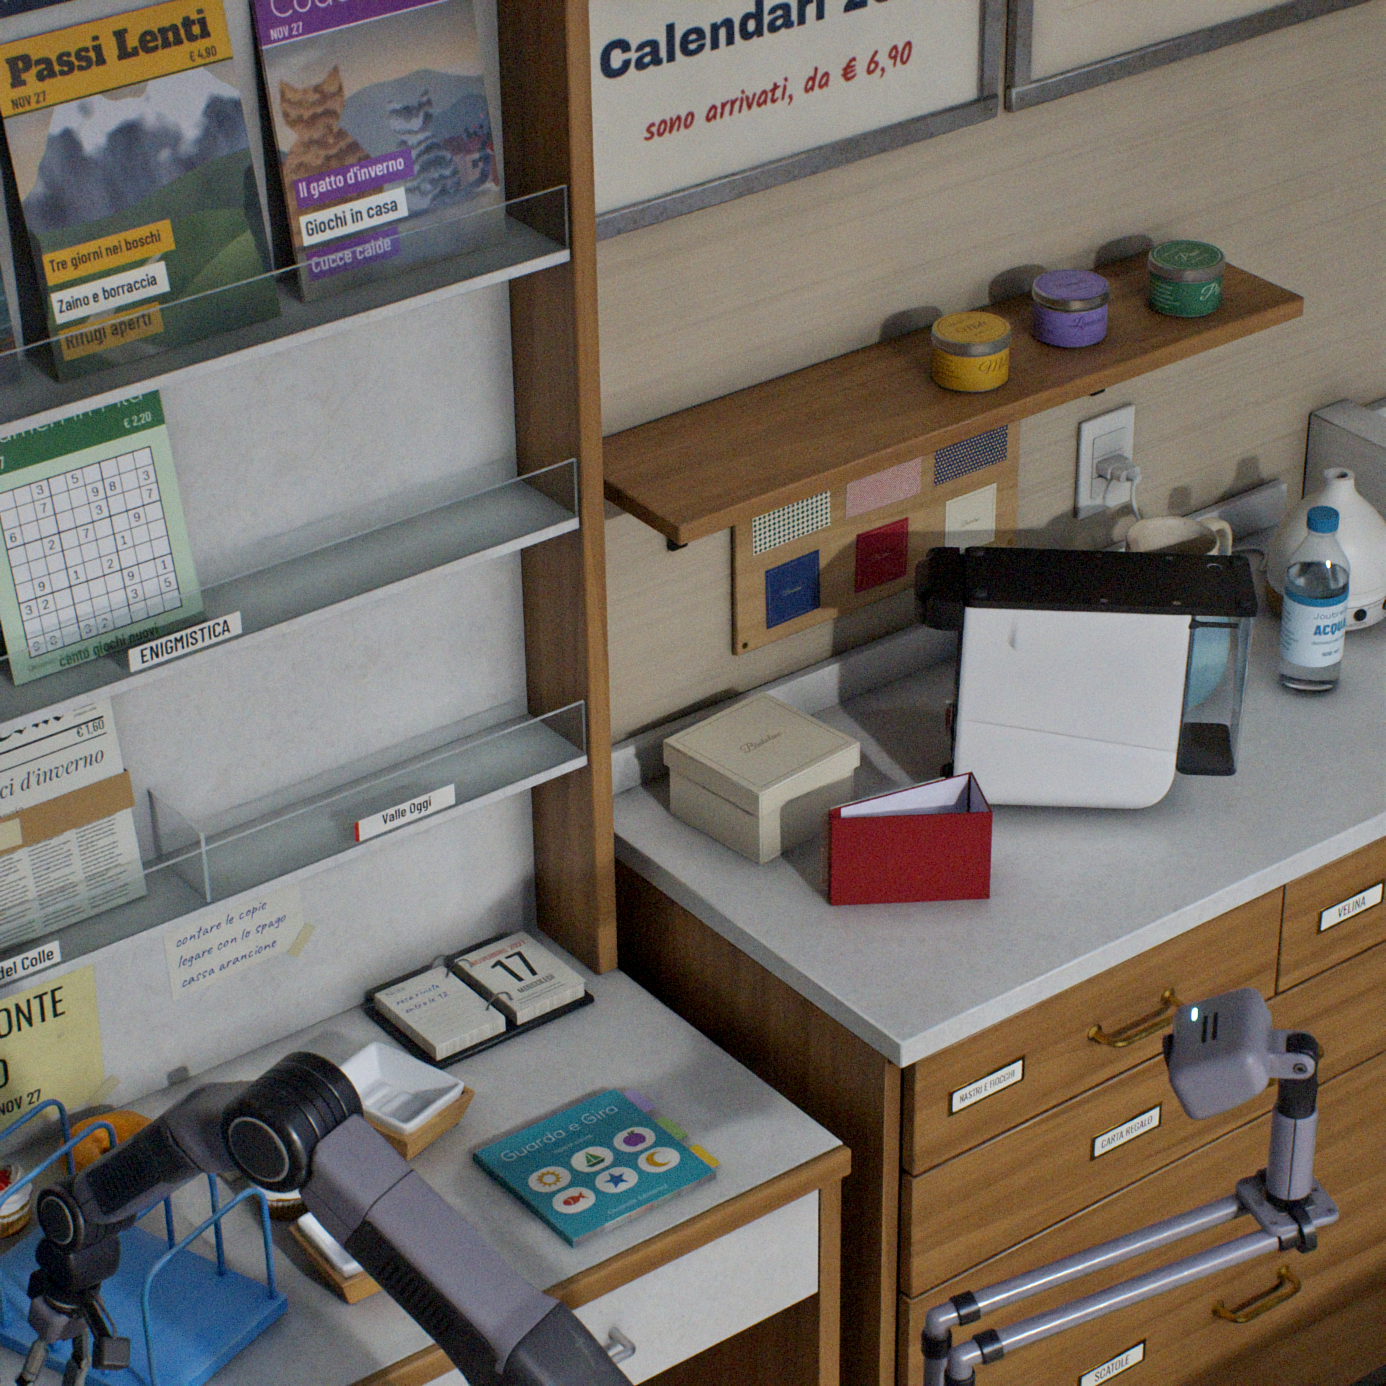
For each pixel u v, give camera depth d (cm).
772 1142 333.0
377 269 309.9
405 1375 307.2
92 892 313.2
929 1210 339.6
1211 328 362.5
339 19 301.4
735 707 360.2
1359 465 404.3
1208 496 403.6
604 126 327.2
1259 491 406.7
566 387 324.0
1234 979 354.4
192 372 296.5
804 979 336.1
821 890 347.5
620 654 357.6
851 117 345.4
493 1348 255.1
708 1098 338.9
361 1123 260.5
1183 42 368.4
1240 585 348.3
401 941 352.5
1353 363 409.6
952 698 363.2
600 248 334.0
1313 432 408.7
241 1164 261.0
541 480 333.2
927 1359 260.1
